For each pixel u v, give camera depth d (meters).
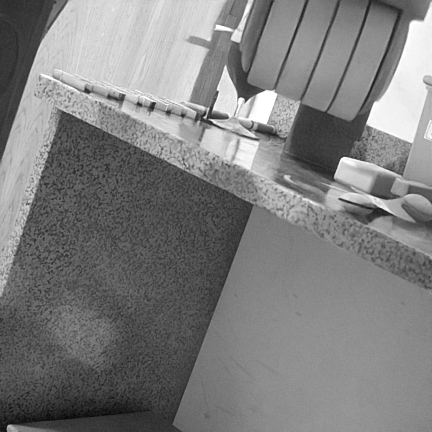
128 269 1.487
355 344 1.514
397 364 1.468
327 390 1.536
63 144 1.305
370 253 0.948
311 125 1.362
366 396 1.494
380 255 0.941
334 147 1.358
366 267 1.515
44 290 1.377
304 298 1.578
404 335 1.465
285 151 1.373
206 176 1.077
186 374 1.691
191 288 1.614
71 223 1.368
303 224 0.997
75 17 2.559
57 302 1.404
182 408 1.705
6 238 2.664
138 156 1.415
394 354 1.472
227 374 1.655
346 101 0.704
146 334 1.574
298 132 1.367
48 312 1.398
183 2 2.818
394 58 0.696
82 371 1.495
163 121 1.215
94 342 1.491
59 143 1.300
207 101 3.044
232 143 1.256
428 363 1.437
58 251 1.369
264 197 1.029
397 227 1.030
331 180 1.254
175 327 1.621
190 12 2.852
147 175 1.443
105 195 1.396
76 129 1.312
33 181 1.304
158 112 1.303
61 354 1.448
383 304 1.492
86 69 2.651
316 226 0.988
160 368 1.632
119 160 1.391
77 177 1.345
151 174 1.448
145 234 1.486
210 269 1.632
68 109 1.218
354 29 0.679
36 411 1.453
